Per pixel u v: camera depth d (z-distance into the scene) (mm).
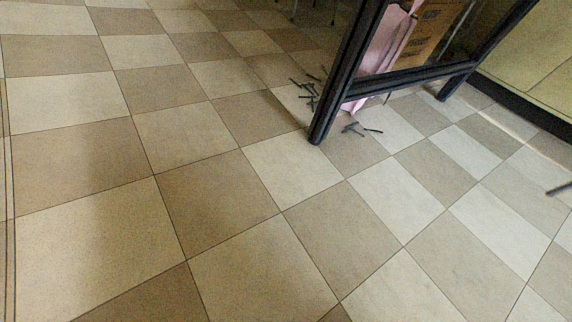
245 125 807
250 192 648
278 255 558
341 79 612
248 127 804
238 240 559
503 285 642
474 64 1062
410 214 723
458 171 906
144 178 604
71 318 416
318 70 1159
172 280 479
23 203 512
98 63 838
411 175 834
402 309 544
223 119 802
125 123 700
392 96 1161
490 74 1339
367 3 489
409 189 789
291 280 529
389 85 776
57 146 608
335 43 1413
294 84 1033
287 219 622
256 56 1113
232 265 522
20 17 895
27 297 423
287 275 534
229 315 464
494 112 1294
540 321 604
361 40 539
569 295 670
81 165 590
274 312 484
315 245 594
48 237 482
